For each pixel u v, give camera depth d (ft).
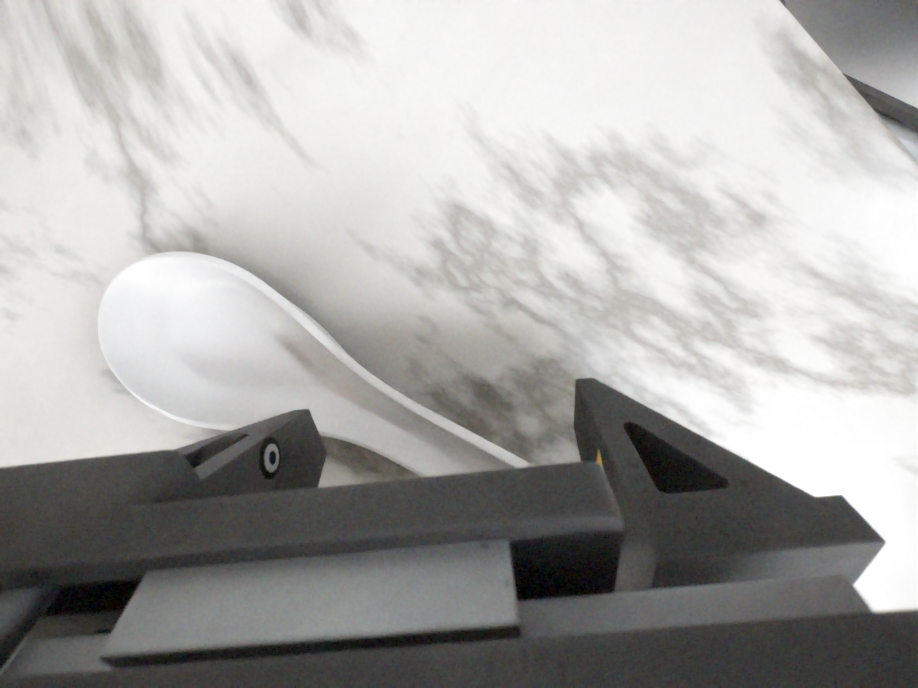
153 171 0.411
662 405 0.392
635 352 0.391
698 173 0.379
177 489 0.188
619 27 0.377
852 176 0.371
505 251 0.394
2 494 0.182
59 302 0.424
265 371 0.402
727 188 0.378
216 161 0.406
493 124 0.388
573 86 0.382
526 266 0.393
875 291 0.375
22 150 0.418
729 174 0.378
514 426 0.401
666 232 0.384
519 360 0.398
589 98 0.382
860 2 0.588
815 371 0.382
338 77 0.395
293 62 0.397
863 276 0.375
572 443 0.399
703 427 0.390
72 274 0.421
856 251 0.374
